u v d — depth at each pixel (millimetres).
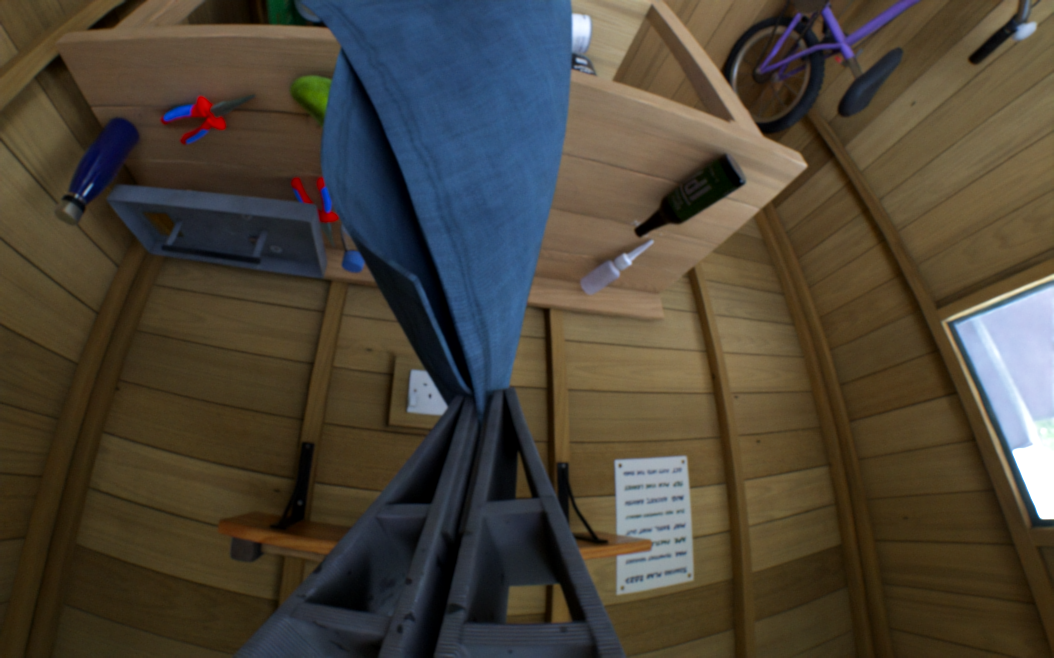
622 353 897
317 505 639
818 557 668
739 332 990
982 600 374
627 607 601
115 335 682
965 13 507
